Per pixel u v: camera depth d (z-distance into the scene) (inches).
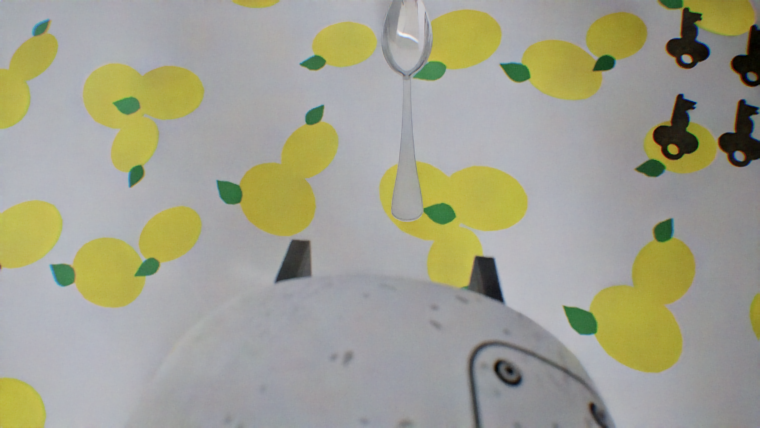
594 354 8.94
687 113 9.88
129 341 9.66
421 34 10.62
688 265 9.20
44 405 9.47
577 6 10.75
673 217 9.44
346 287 2.58
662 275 9.19
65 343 9.75
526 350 2.36
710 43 10.29
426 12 10.37
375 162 10.20
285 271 3.55
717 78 10.09
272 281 9.74
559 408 2.13
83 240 10.27
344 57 10.87
